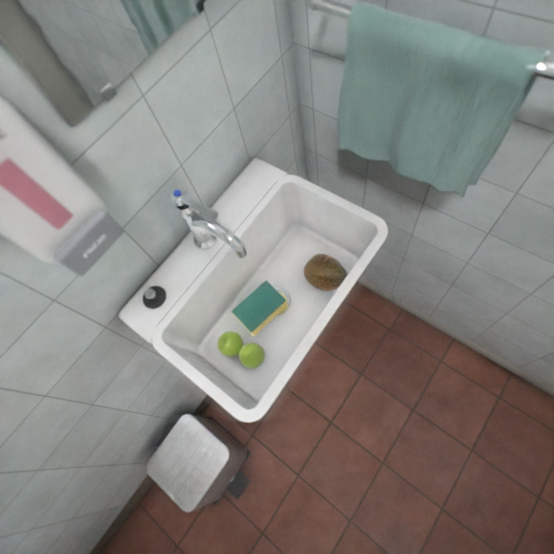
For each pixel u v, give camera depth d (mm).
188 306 743
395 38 543
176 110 619
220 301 820
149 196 665
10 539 852
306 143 1022
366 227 764
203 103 659
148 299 738
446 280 1133
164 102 593
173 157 665
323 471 1323
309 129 967
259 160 849
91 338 731
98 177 564
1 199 384
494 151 631
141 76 540
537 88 565
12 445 706
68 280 616
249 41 675
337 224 818
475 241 914
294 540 1258
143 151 607
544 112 585
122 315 743
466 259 992
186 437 1170
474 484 1247
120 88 523
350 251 860
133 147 588
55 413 758
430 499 1250
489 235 869
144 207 669
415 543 1209
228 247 768
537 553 1159
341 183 1069
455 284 1120
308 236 898
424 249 1074
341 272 770
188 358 716
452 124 596
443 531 1211
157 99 580
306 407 1415
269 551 1256
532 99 581
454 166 653
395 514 1246
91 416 864
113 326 765
